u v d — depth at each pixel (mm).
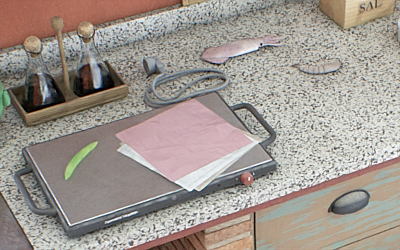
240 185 1958
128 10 2289
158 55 2285
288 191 1992
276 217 2105
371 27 2380
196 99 2104
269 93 2182
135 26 2299
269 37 2327
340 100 2166
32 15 2183
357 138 2070
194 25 2374
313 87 2200
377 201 2230
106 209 1852
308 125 2100
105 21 2278
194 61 2269
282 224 2127
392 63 2271
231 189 1949
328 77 2228
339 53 2298
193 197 1914
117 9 2274
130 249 1899
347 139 2067
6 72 2213
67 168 1923
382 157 2064
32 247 1827
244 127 2036
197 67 2252
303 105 2151
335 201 2159
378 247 2333
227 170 1937
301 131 2085
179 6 2332
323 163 2010
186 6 2332
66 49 2249
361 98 2172
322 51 2303
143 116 2060
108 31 2273
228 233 2004
